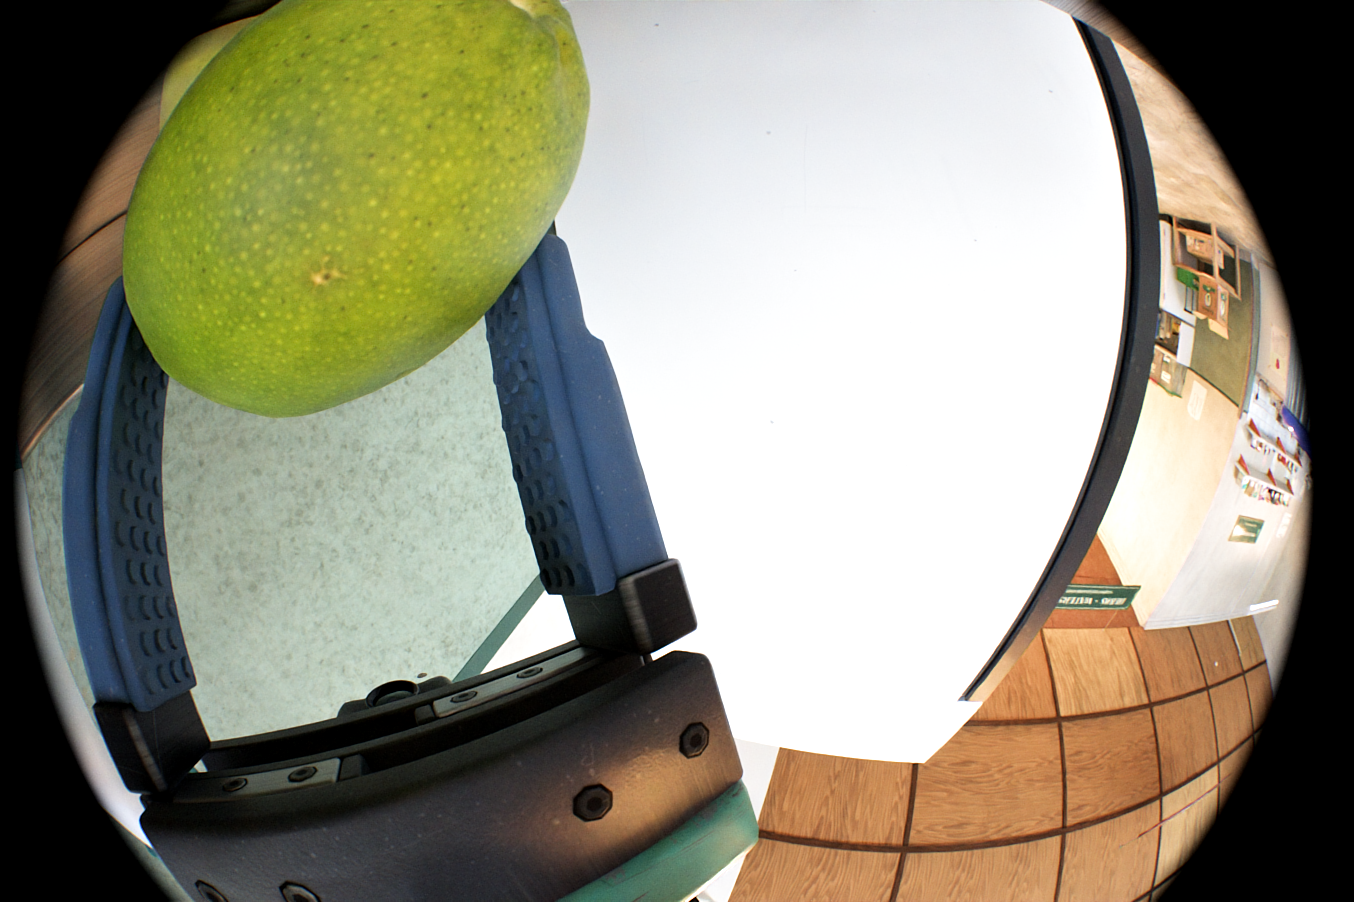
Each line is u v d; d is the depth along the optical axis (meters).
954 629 0.405
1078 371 0.215
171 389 0.094
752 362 0.343
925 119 0.173
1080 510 0.270
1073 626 2.018
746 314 0.322
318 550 0.200
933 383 0.287
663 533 0.495
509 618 0.388
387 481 0.251
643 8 0.179
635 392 0.404
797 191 0.250
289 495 0.179
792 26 0.161
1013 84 0.111
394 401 0.249
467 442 0.322
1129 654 1.512
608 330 0.377
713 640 0.579
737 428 0.383
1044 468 0.271
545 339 0.053
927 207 0.215
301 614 0.184
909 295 0.260
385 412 0.243
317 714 0.182
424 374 0.271
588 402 0.053
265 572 0.161
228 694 0.120
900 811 1.475
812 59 0.176
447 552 0.310
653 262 0.325
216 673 0.115
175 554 0.101
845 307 0.287
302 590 0.186
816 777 1.808
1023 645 0.371
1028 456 0.274
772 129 0.226
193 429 0.112
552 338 0.053
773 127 0.225
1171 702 0.883
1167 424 1.530
